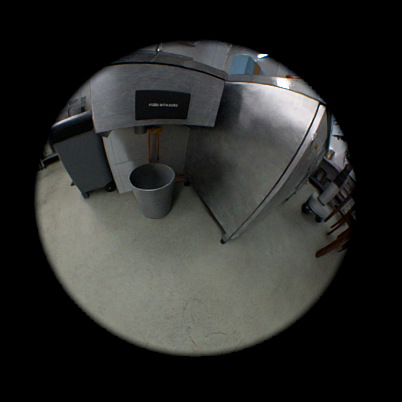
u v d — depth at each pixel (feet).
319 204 2.939
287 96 0.560
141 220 2.377
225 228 2.041
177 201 2.961
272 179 1.047
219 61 1.220
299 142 0.672
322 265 1.932
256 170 1.205
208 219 2.736
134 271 1.610
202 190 2.475
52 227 1.438
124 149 1.972
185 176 3.211
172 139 2.363
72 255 1.324
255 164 1.194
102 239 1.827
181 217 2.643
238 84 0.923
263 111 0.856
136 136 1.914
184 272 1.801
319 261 2.055
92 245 1.661
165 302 1.351
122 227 2.147
